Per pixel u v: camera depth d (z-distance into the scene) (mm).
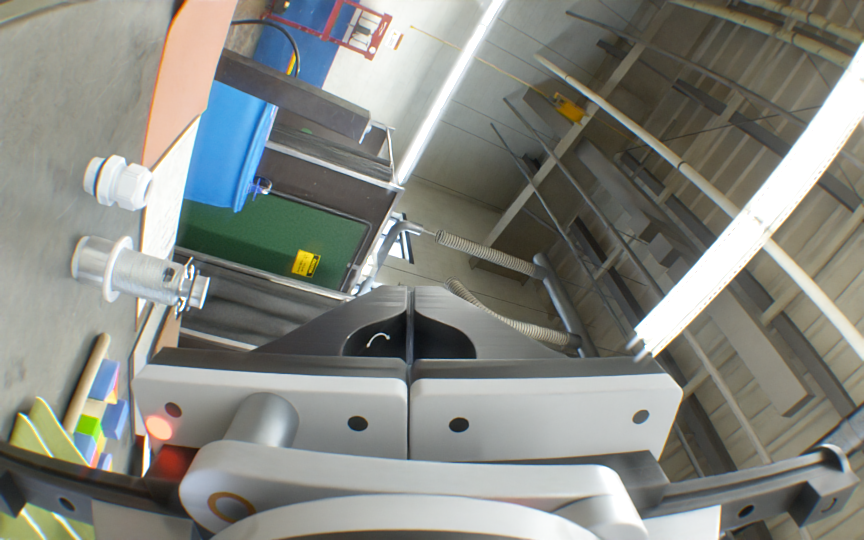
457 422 62
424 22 6175
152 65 364
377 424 62
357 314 110
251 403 56
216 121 1285
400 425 62
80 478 56
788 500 64
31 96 178
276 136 2997
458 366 68
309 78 6446
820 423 2825
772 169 3791
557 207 6127
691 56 4757
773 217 2380
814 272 2969
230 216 3190
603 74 6819
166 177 570
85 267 321
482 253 4264
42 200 235
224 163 1339
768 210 2459
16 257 215
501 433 64
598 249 5909
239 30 4285
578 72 7035
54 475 55
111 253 327
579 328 3902
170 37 376
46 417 272
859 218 2656
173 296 361
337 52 6261
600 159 5023
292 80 882
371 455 64
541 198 5457
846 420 1885
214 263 3031
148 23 308
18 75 156
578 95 7318
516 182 8319
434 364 68
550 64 6190
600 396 62
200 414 60
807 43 2636
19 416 238
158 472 55
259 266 3537
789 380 2504
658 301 4782
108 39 248
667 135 4924
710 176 4507
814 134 2169
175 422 60
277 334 2897
